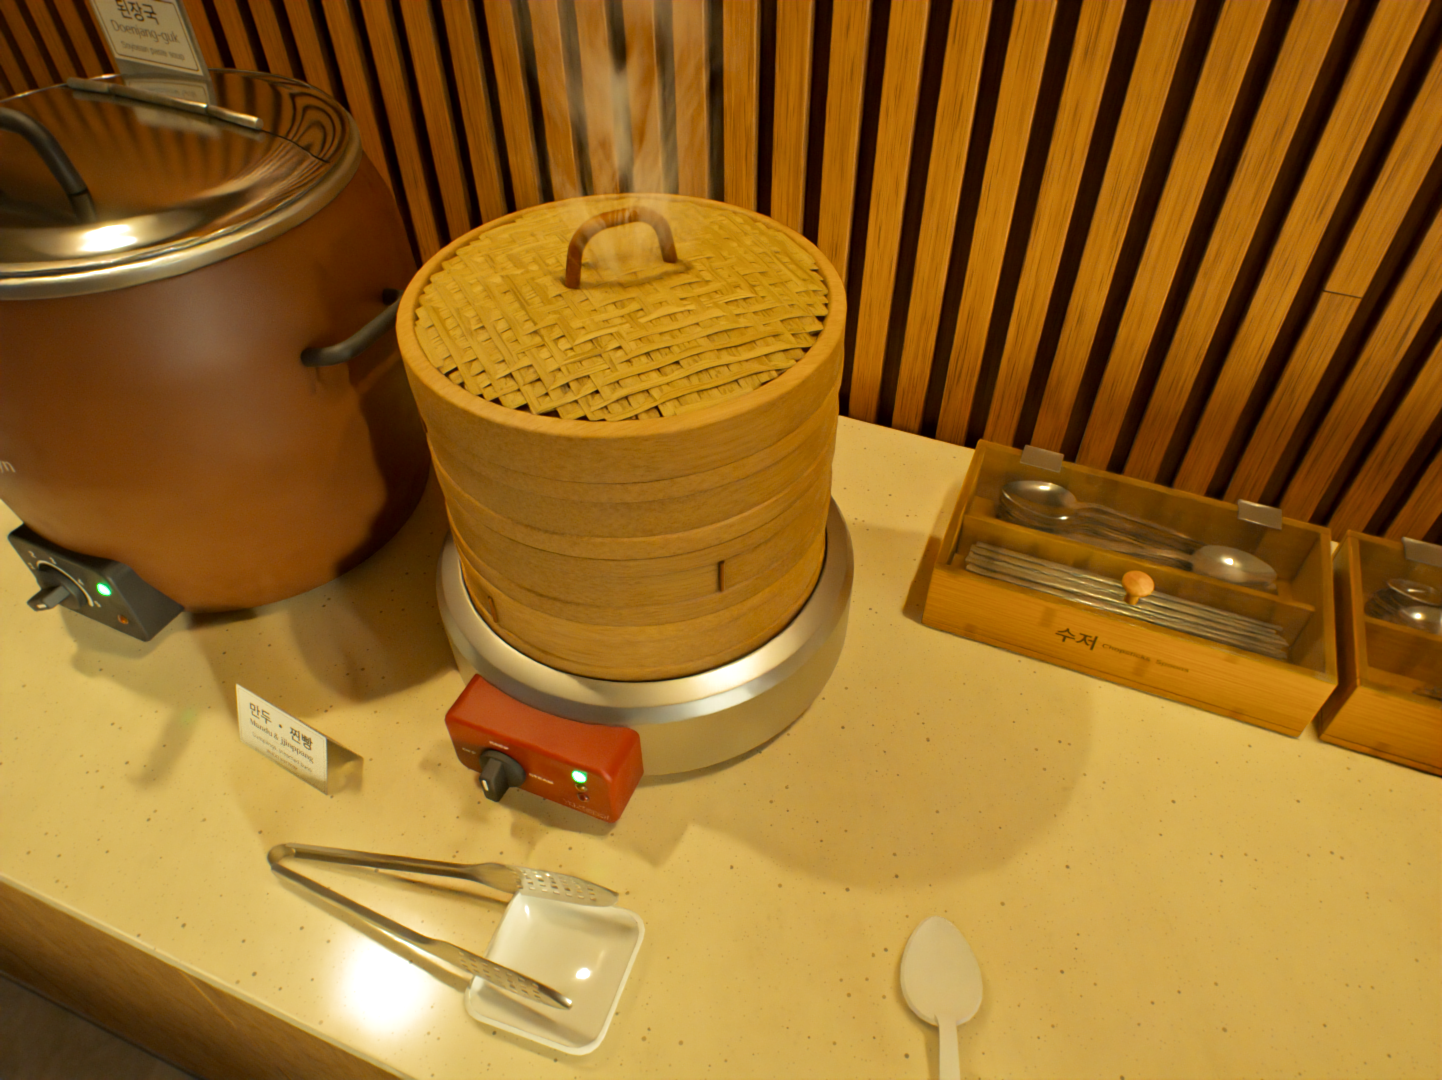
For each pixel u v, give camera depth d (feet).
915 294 2.737
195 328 1.872
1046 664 2.420
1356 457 2.613
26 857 2.031
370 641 2.447
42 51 3.396
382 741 2.242
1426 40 1.969
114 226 1.806
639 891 1.998
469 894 1.988
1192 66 2.156
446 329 1.742
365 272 2.127
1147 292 2.481
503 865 1.875
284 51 2.993
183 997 2.795
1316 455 2.597
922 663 2.419
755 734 2.141
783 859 2.051
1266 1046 1.797
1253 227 2.280
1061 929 1.950
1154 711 2.324
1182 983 1.876
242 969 1.876
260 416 2.027
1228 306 2.478
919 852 2.065
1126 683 2.358
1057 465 2.597
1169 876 2.030
